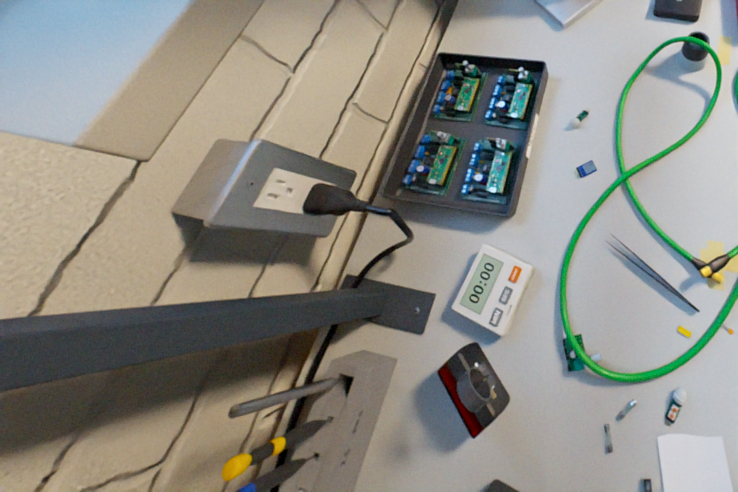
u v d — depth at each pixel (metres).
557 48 0.520
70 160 0.218
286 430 0.344
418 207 0.436
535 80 0.491
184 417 0.294
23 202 0.203
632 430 0.326
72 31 0.262
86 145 0.223
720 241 0.388
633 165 0.433
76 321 0.175
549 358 0.356
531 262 0.396
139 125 0.245
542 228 0.411
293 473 0.280
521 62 0.485
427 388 0.354
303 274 0.387
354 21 0.412
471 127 0.472
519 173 0.412
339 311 0.326
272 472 0.269
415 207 0.436
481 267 0.378
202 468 0.312
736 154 0.427
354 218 0.448
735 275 0.372
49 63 0.250
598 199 0.412
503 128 0.467
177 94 0.263
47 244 0.214
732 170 0.420
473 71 0.476
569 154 0.447
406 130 0.450
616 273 0.383
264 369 0.356
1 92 0.242
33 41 0.262
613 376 0.334
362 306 0.354
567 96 0.483
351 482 0.321
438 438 0.337
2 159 0.195
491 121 0.470
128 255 0.249
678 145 0.432
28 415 0.214
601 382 0.343
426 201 0.431
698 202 0.407
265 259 0.344
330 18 0.381
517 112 0.458
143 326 0.193
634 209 0.411
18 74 0.248
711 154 0.430
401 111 0.511
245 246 0.324
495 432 0.334
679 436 0.321
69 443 0.232
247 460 0.236
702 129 0.445
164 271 0.270
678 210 0.406
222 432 0.324
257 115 0.321
